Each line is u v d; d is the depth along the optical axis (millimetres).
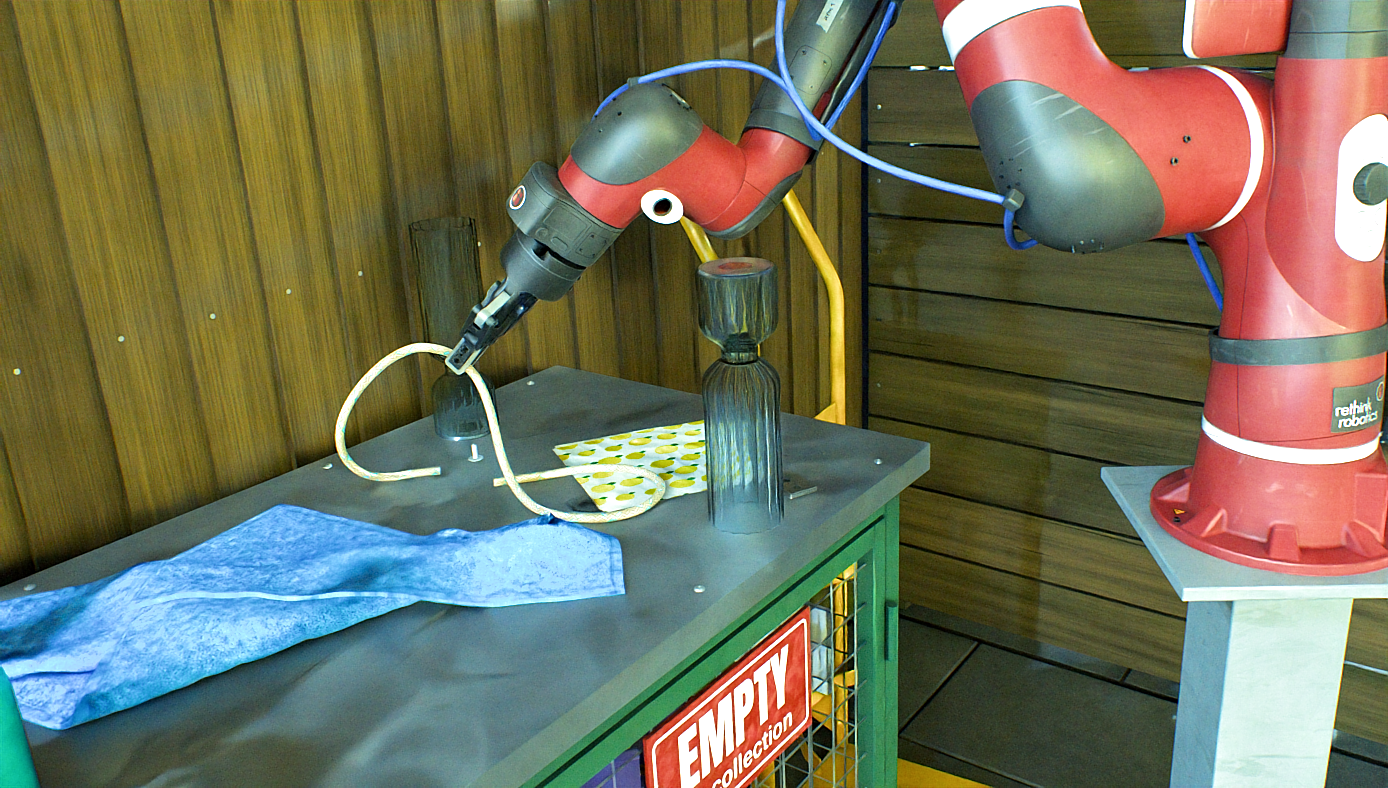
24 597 1014
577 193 1051
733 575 1003
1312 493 922
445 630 937
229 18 1224
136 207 1182
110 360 1179
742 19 1973
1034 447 2352
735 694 1068
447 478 1234
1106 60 877
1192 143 864
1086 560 2347
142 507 1231
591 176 1039
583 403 1440
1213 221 923
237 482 1320
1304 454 915
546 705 832
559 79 1631
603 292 1789
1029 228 894
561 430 1354
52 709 848
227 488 1310
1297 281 898
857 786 1335
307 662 901
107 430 1196
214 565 1013
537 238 1062
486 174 1556
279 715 835
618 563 1025
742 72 1996
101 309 1163
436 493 1198
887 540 1284
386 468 1268
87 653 890
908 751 2206
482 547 1010
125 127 1160
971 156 2242
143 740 814
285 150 1307
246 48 1246
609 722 916
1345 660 2094
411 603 968
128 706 843
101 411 1187
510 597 972
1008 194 873
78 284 1140
